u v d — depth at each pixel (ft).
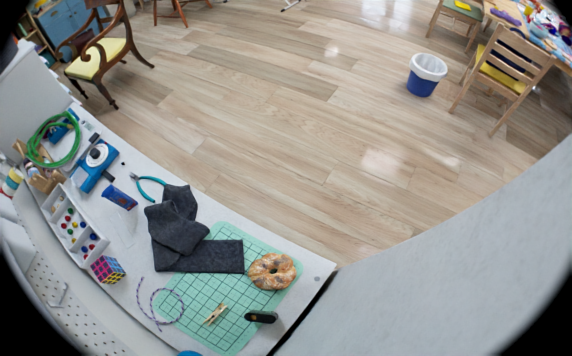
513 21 3.731
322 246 4.104
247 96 5.885
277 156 5.033
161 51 7.161
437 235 0.454
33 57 1.891
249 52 6.789
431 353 0.189
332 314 0.864
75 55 5.208
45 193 1.886
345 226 4.271
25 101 2.052
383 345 0.311
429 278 0.359
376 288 0.609
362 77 6.131
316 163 4.929
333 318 0.796
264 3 8.504
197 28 7.749
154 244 1.714
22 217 1.366
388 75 6.173
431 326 0.240
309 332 0.982
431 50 6.828
